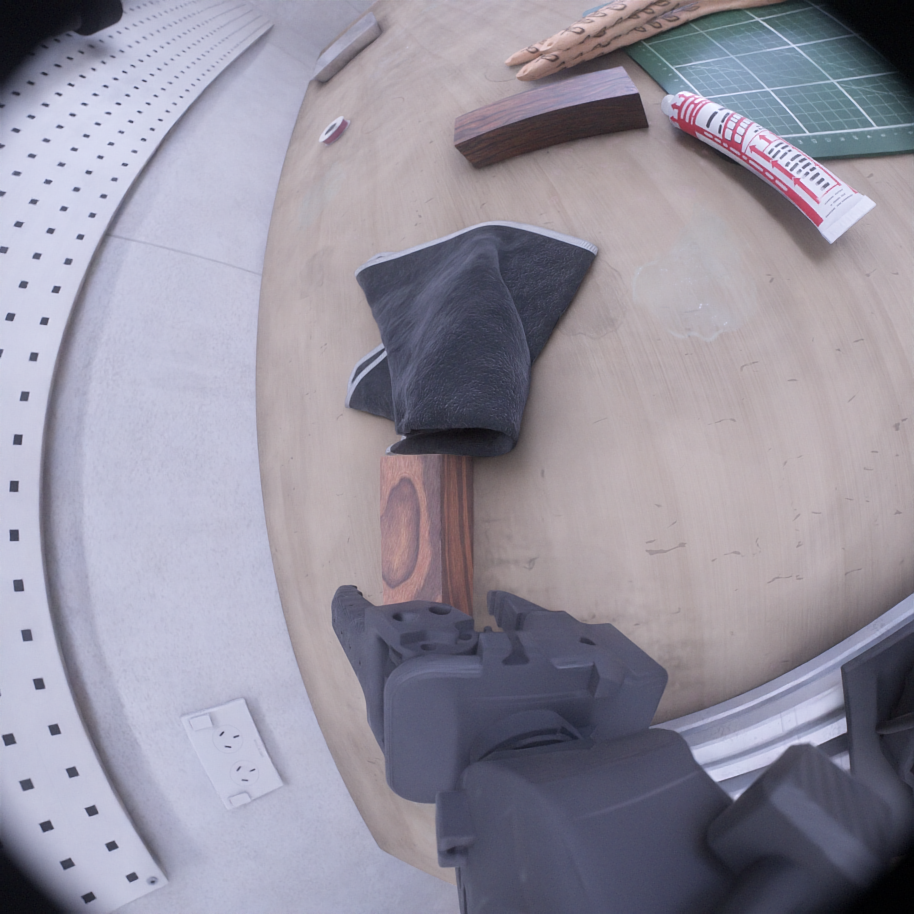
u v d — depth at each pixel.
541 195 0.164
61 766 0.069
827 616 0.081
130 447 0.226
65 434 0.167
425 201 0.216
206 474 0.293
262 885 0.135
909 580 0.054
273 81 0.421
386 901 0.212
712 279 0.117
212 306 0.322
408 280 0.213
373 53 0.325
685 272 0.124
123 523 0.207
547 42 0.102
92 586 0.165
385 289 0.221
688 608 0.125
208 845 0.129
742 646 0.107
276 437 0.317
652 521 0.138
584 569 0.155
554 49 0.103
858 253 0.063
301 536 0.288
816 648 0.082
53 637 0.110
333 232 0.284
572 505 0.160
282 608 0.317
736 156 0.082
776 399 0.104
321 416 0.272
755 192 0.092
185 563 0.252
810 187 0.059
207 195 0.309
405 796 0.056
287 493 0.302
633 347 0.142
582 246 0.146
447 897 0.277
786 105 0.058
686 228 0.120
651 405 0.139
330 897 0.172
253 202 0.383
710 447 0.123
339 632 0.108
